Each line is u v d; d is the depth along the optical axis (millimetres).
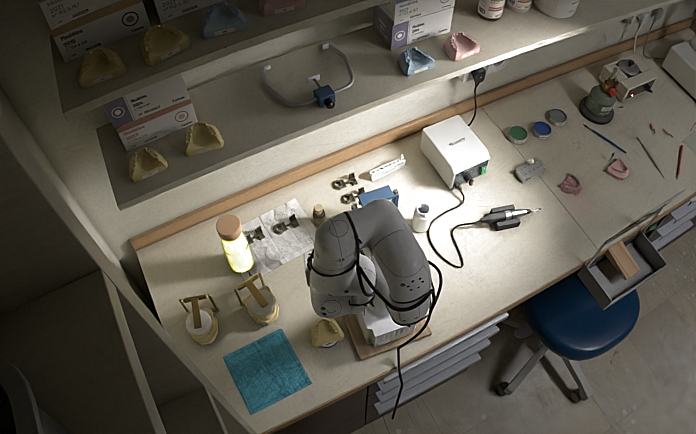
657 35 1985
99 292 232
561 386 2088
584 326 1704
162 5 851
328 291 1060
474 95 1626
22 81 925
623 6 1345
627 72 1781
